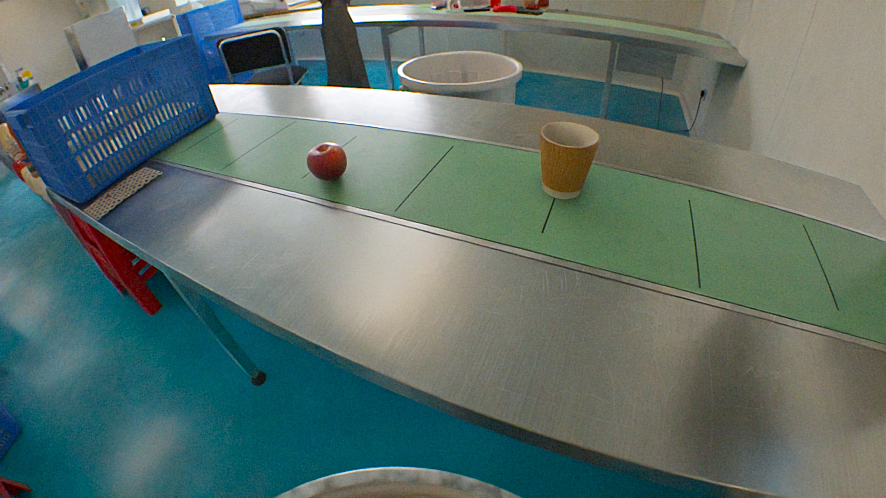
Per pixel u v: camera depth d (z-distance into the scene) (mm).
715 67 2159
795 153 1031
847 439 282
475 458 1003
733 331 414
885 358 342
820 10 864
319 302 486
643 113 2827
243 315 507
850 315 404
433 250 554
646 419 345
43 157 672
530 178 692
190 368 1229
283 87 1241
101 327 1362
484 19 2095
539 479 945
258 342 1326
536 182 681
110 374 1183
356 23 2353
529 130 850
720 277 484
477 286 498
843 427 293
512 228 585
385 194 671
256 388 1179
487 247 556
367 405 1139
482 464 988
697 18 2696
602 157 748
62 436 957
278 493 918
